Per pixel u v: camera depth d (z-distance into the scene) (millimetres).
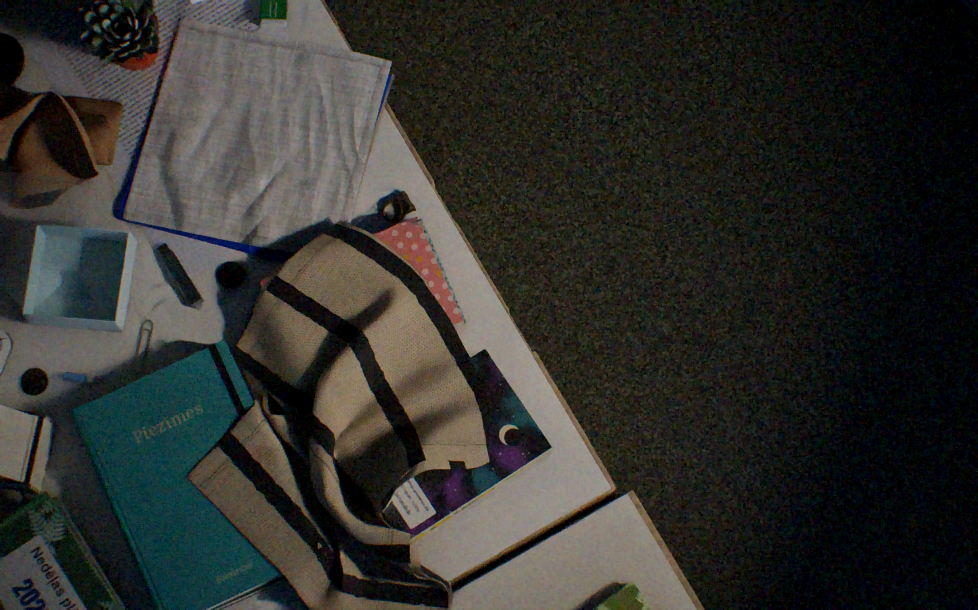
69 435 1584
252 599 1544
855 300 2221
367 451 1546
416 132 2283
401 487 1541
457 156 2274
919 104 2293
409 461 1503
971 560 2132
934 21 2325
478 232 2246
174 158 1650
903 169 2268
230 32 1685
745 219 2250
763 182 2264
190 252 1629
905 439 2173
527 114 2289
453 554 1555
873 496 2154
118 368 1601
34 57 1683
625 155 2274
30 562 1520
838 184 2263
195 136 1656
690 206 2255
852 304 2220
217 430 1554
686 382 2193
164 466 1545
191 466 1545
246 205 1638
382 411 1557
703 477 2161
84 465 1577
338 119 1660
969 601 2119
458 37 2319
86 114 1637
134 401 1561
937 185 2262
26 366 1601
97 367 1601
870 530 2143
